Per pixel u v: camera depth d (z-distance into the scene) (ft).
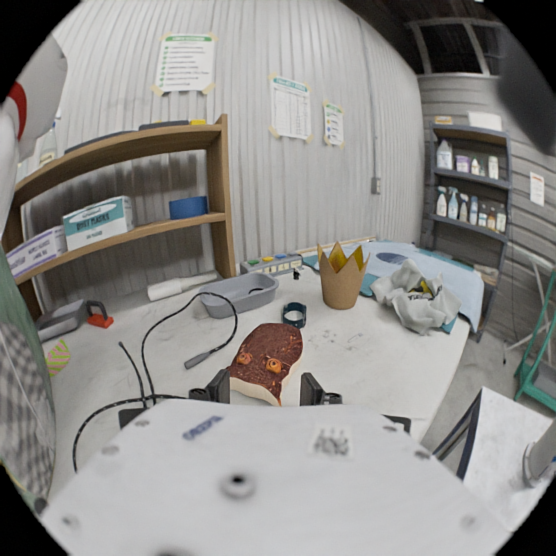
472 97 2.538
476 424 0.708
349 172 3.357
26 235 0.854
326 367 0.999
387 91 3.306
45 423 0.284
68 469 0.255
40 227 1.011
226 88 1.786
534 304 2.449
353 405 0.250
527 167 1.812
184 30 1.101
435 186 5.160
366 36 2.421
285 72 2.056
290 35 1.811
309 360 1.053
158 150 1.471
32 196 0.720
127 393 0.764
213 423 0.176
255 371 0.838
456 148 3.953
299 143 2.593
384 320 1.335
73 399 0.594
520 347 2.926
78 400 0.606
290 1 1.415
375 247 2.993
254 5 1.288
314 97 2.472
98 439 0.479
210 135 1.429
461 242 4.837
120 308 1.550
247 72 1.844
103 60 0.724
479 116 2.308
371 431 0.165
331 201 3.258
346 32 2.172
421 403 0.700
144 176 1.710
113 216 1.157
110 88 1.004
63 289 1.386
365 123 3.172
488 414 0.698
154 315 1.464
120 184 1.545
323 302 1.615
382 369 0.938
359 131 3.147
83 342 1.041
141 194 1.727
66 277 1.380
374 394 0.808
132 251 1.858
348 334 1.232
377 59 2.788
